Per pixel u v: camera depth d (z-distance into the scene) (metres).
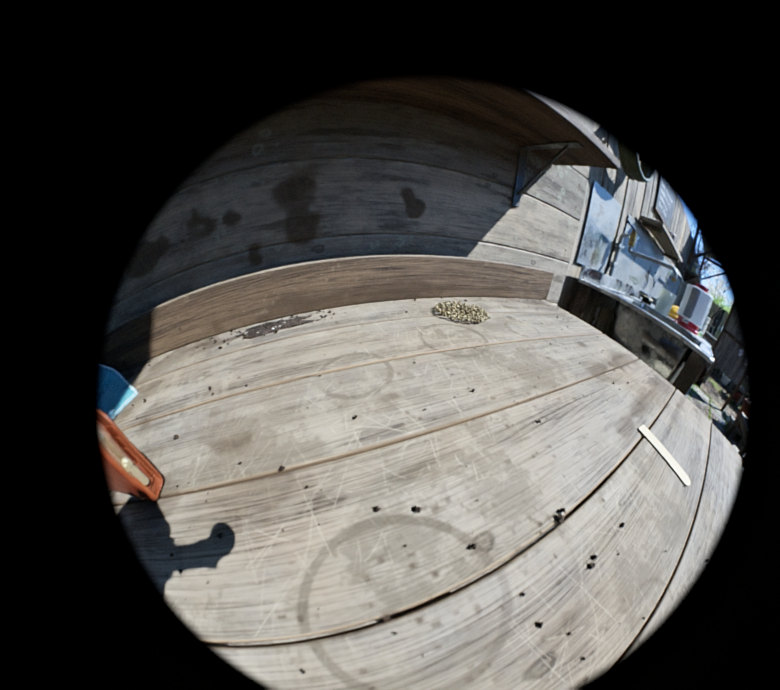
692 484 0.144
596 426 0.210
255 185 0.207
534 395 0.241
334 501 0.138
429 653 0.073
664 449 0.182
